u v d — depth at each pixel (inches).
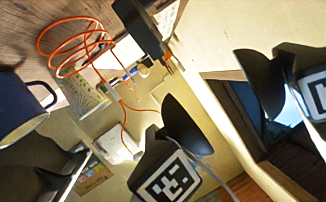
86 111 12.31
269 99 2.13
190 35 25.79
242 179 68.32
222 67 22.94
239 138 40.82
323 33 7.29
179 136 2.55
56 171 29.81
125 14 4.96
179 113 2.47
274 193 42.86
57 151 34.92
